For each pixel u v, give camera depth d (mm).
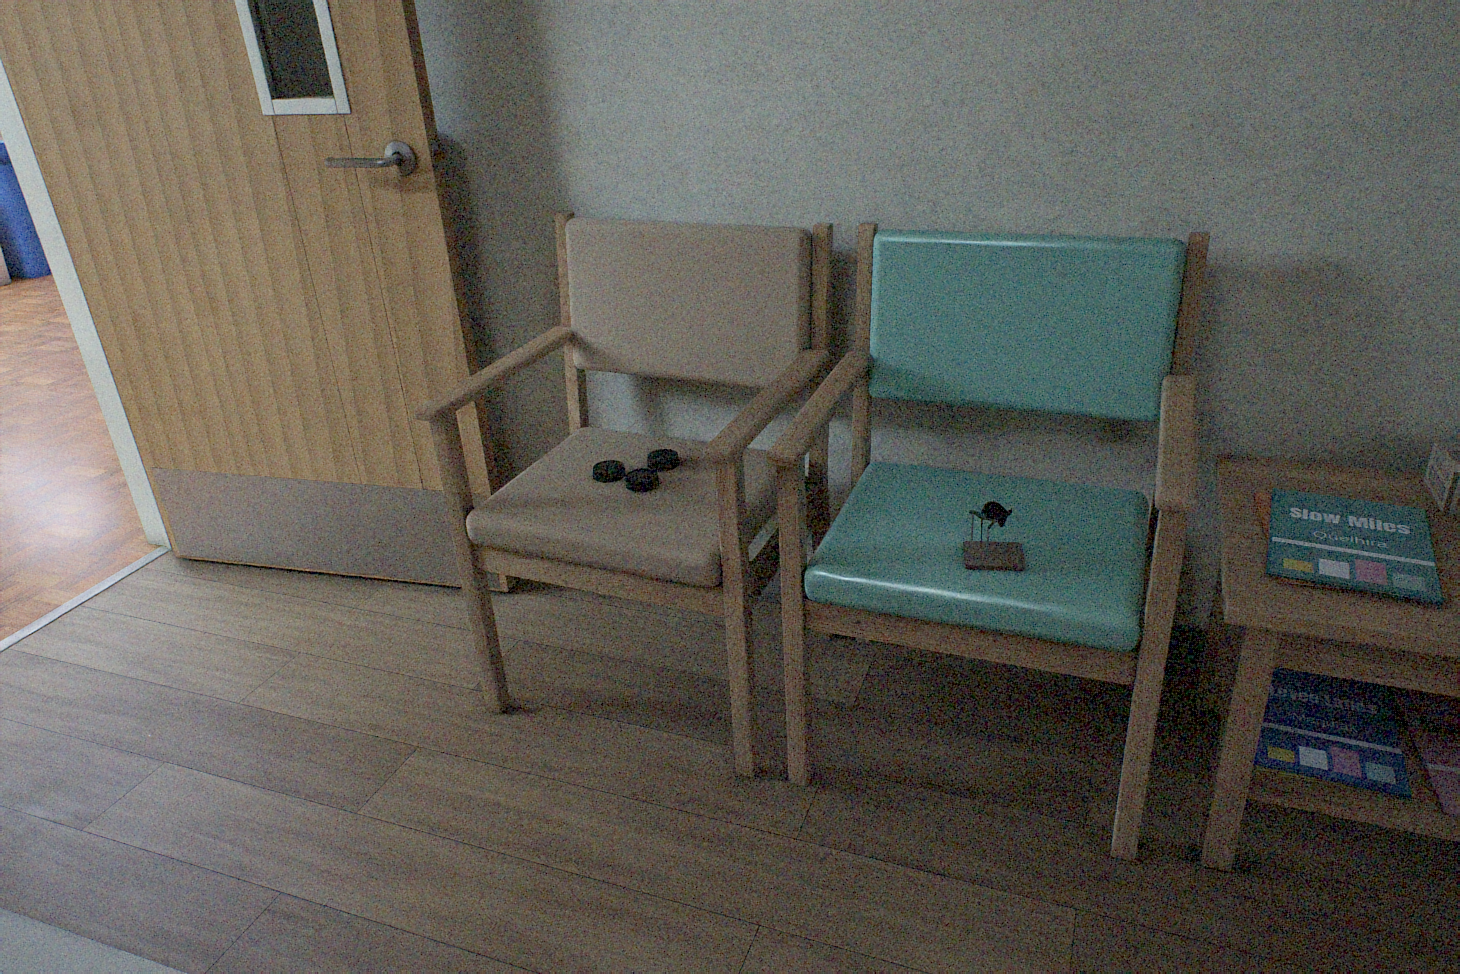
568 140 2054
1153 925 1550
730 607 1712
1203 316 1774
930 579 1574
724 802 1817
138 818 1863
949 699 2033
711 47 1874
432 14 2042
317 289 2206
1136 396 1743
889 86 1794
